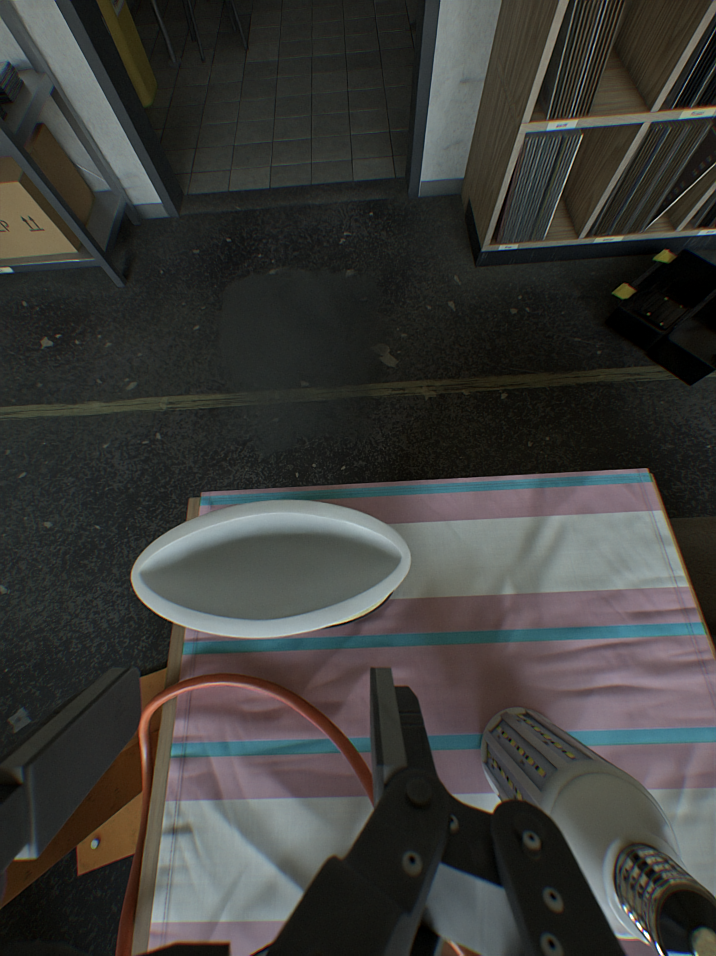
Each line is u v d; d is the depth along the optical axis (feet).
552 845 0.189
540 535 0.928
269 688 0.814
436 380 4.127
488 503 0.965
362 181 5.434
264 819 0.752
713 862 0.694
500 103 3.591
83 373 4.421
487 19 3.666
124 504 3.784
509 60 3.345
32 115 3.610
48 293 4.937
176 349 4.479
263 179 5.573
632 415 3.848
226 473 3.850
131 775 2.539
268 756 0.790
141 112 4.520
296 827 0.745
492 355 4.209
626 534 0.918
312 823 0.746
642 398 3.913
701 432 3.740
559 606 0.867
